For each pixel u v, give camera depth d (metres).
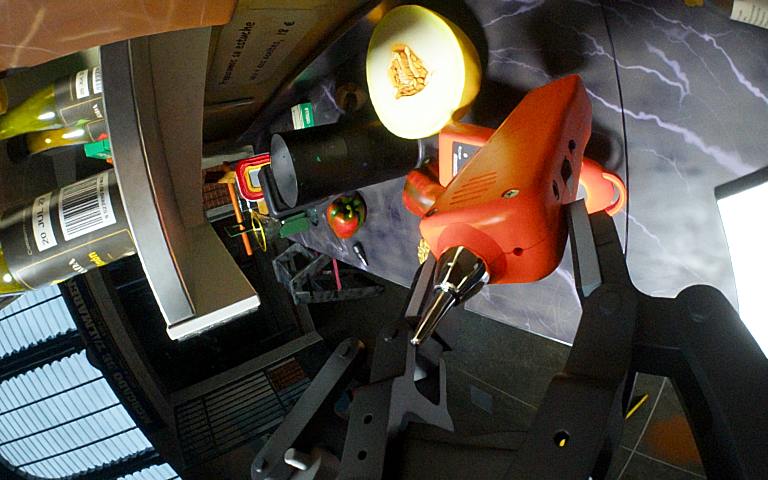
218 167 3.722
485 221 0.080
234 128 0.989
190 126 0.176
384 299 2.638
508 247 0.079
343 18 0.367
